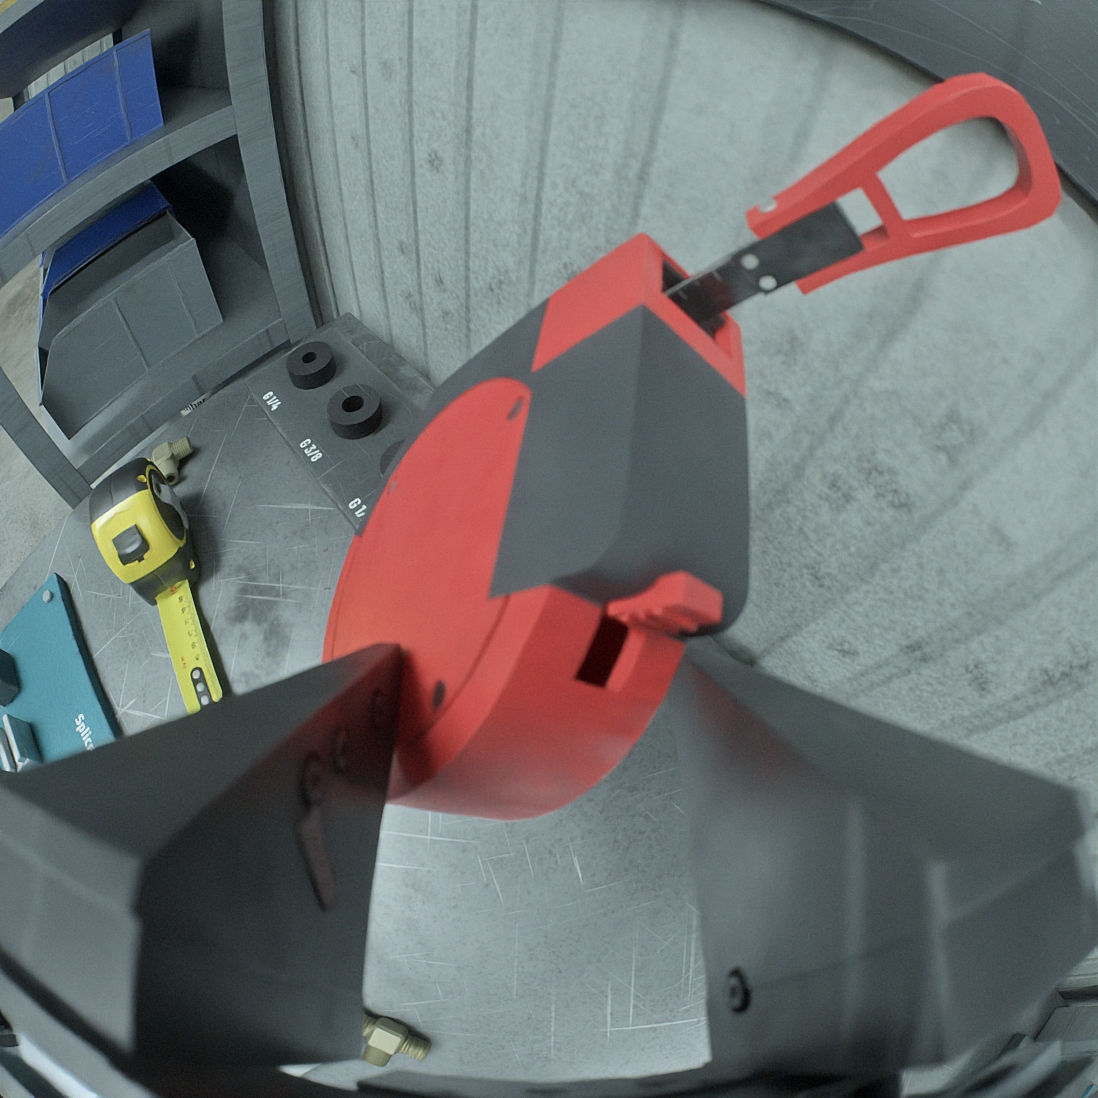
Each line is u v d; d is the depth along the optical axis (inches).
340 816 2.79
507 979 9.85
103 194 9.87
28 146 6.35
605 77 6.72
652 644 3.99
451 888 10.85
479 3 6.60
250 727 2.26
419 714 4.08
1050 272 3.83
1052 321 4.22
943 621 8.73
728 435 4.23
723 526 3.85
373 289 18.36
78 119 7.46
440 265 14.26
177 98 13.60
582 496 3.51
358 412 15.30
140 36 6.50
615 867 11.42
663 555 3.34
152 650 12.48
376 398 15.59
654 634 3.73
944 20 2.17
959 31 2.15
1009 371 5.25
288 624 13.40
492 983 9.76
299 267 19.12
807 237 3.56
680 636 4.17
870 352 7.06
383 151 12.25
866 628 10.66
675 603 3.24
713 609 3.41
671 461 3.59
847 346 7.33
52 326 16.09
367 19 8.37
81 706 10.76
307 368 16.01
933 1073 7.07
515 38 6.99
